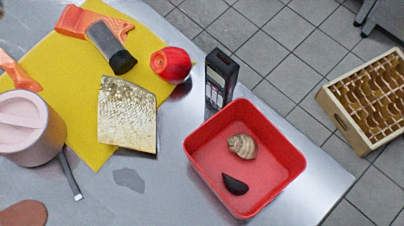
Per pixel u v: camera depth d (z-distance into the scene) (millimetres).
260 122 683
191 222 676
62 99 771
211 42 1884
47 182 707
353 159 1646
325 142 1677
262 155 720
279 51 1861
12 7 862
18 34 834
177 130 744
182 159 721
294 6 1964
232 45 1877
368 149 1555
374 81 1709
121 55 749
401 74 1755
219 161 716
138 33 832
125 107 702
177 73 724
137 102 709
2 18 851
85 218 681
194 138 671
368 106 1627
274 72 1815
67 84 785
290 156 667
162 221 677
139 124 700
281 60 1841
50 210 687
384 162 1640
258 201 687
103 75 739
